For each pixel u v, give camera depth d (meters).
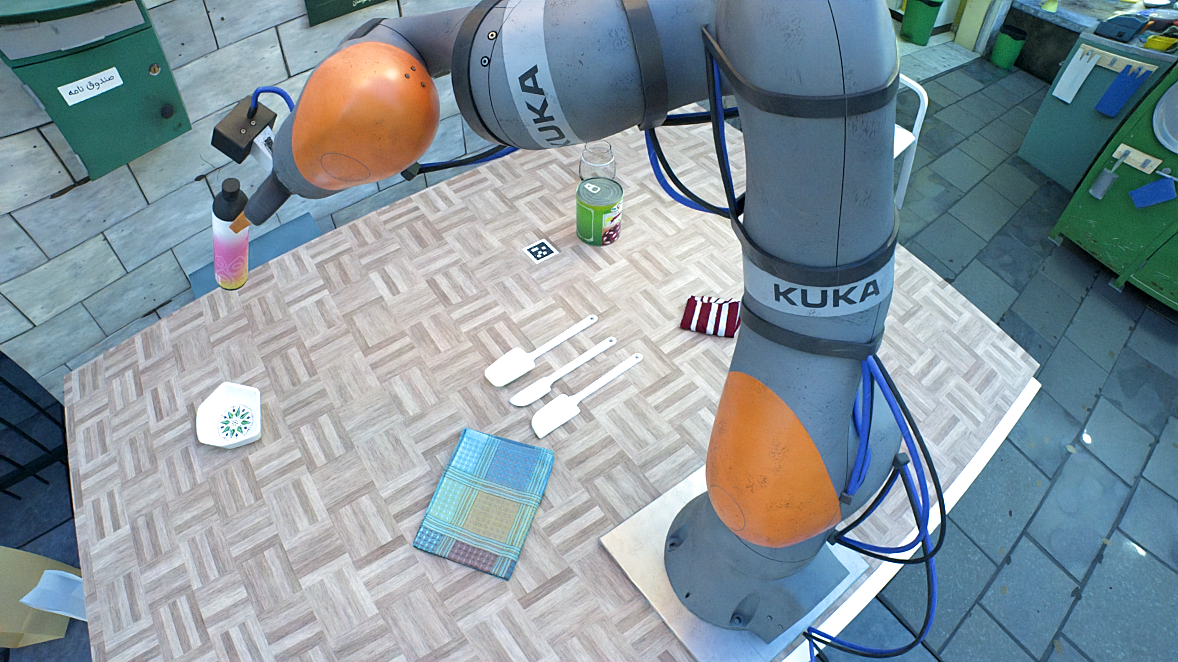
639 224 1.415
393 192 1.854
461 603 0.873
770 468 0.527
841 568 0.745
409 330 1.211
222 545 0.906
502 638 0.840
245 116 0.581
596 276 1.307
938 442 1.043
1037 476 1.829
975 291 2.419
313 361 1.159
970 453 1.025
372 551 0.920
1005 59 4.126
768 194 0.420
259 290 1.284
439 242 1.375
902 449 1.037
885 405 0.574
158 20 1.059
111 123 1.023
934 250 2.584
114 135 1.043
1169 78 1.953
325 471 1.008
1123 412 1.995
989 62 4.240
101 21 0.894
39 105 0.906
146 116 1.070
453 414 1.088
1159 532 1.664
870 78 0.326
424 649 0.824
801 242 0.436
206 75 1.224
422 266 1.326
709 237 1.390
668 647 0.832
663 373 1.148
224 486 0.977
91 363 1.144
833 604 0.862
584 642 0.838
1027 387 1.123
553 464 1.028
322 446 1.039
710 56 0.441
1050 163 3.053
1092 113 2.699
